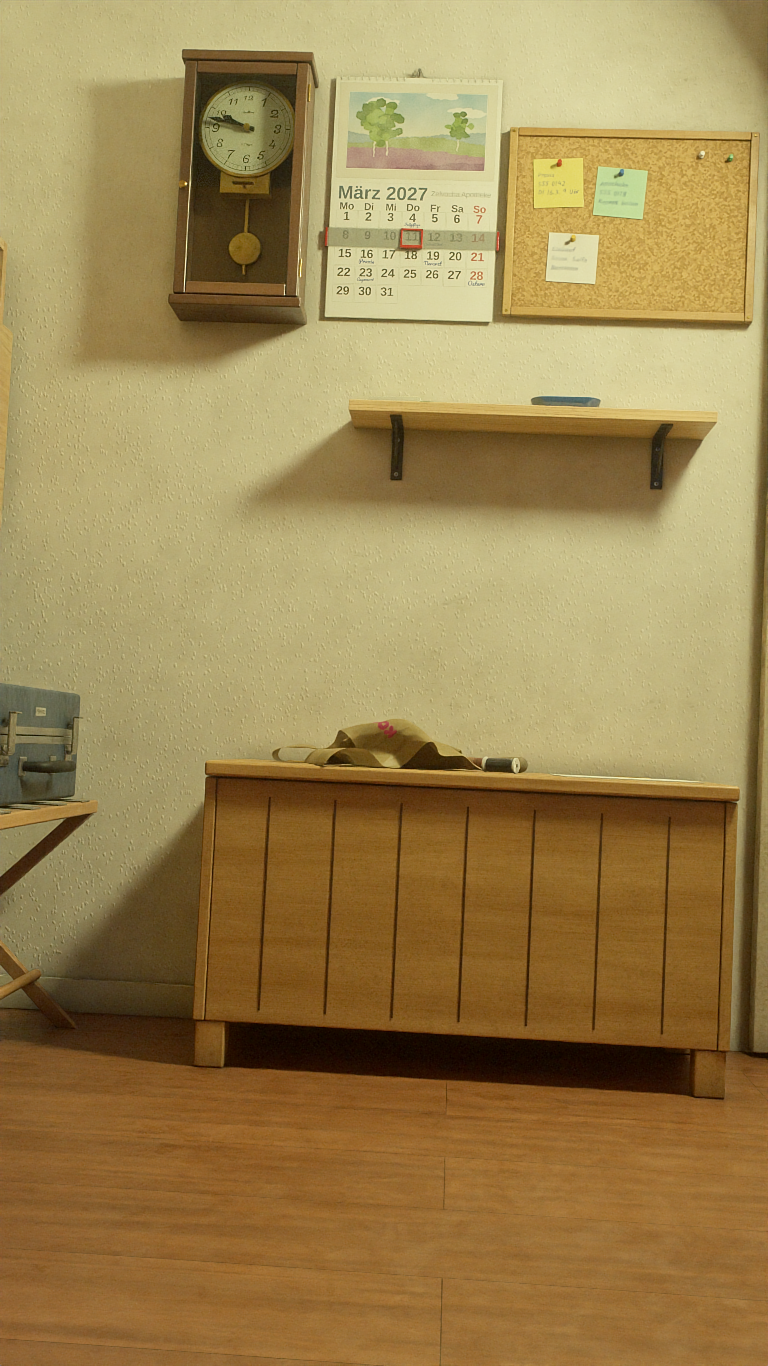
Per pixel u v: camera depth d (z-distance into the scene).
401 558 2.431
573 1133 1.794
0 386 2.388
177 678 2.440
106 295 2.484
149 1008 2.403
